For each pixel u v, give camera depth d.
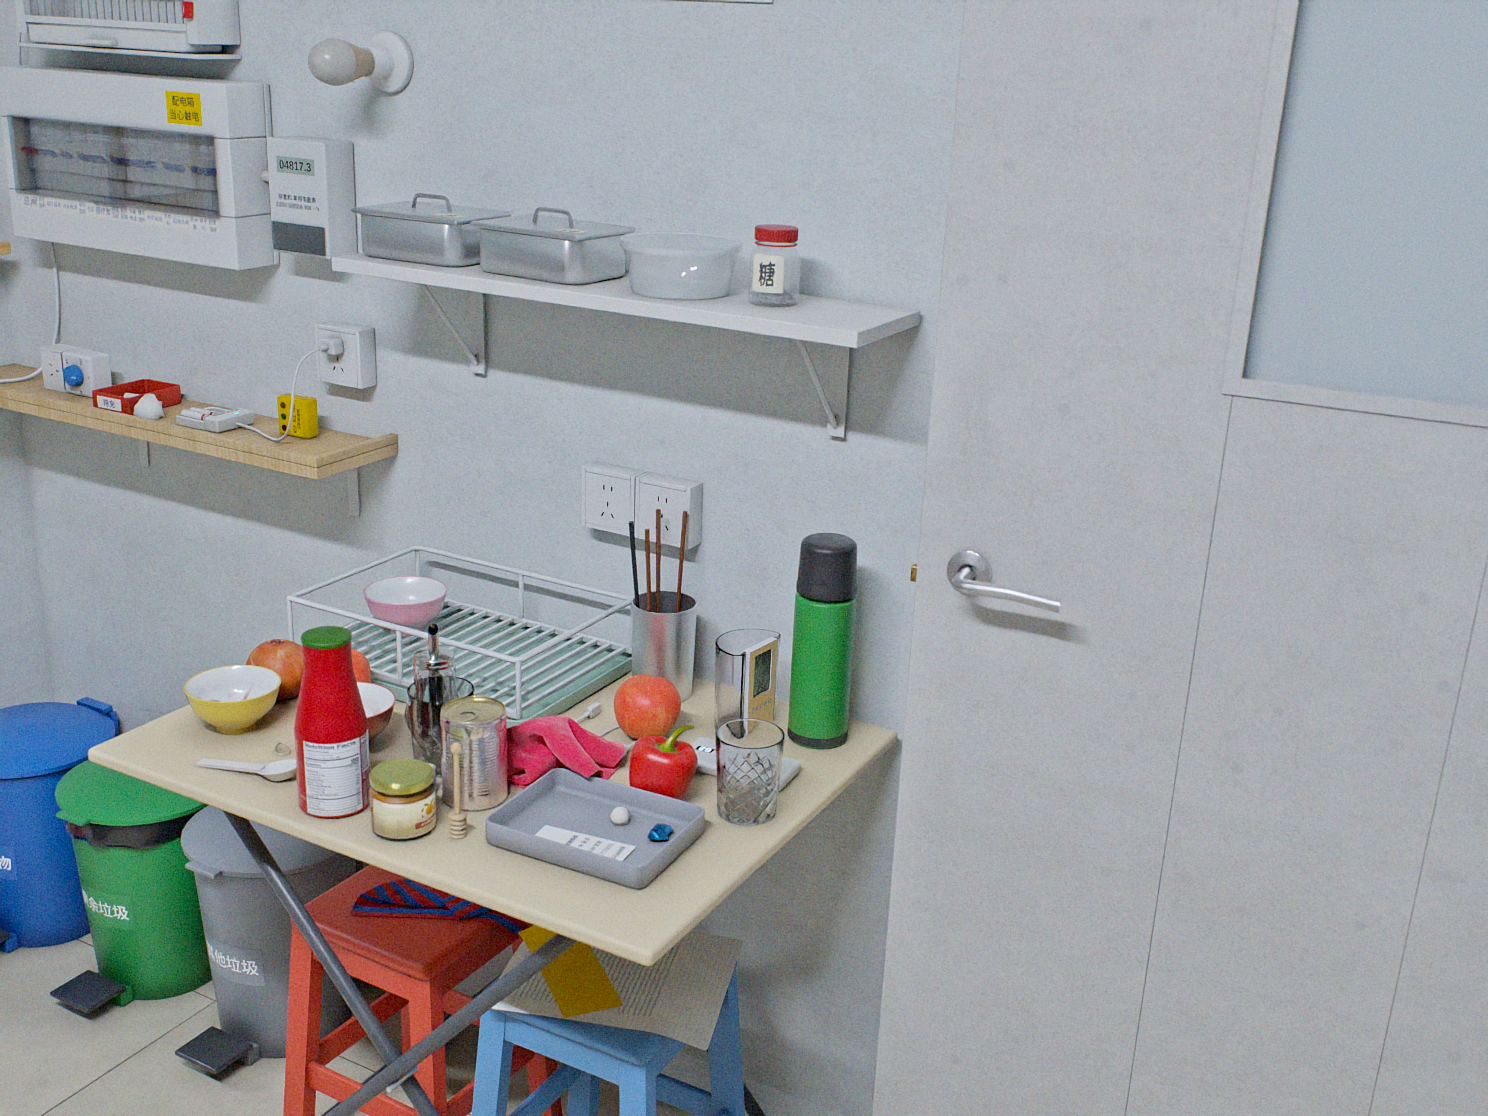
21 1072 2.391
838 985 2.188
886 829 2.076
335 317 2.303
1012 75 1.573
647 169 1.976
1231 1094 1.806
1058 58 1.550
